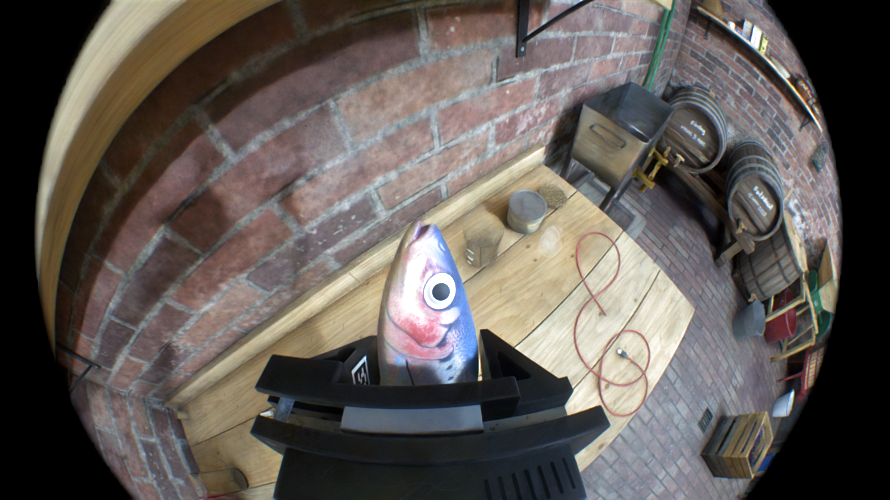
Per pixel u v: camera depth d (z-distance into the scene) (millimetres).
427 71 270
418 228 85
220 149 179
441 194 487
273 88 178
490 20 251
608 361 350
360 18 176
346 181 322
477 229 529
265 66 156
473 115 378
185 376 308
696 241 1261
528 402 74
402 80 260
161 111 103
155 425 185
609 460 705
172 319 229
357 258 453
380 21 190
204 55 105
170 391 283
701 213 1377
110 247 102
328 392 59
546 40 328
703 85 882
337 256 420
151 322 194
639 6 349
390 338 88
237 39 118
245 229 261
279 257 331
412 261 83
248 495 213
